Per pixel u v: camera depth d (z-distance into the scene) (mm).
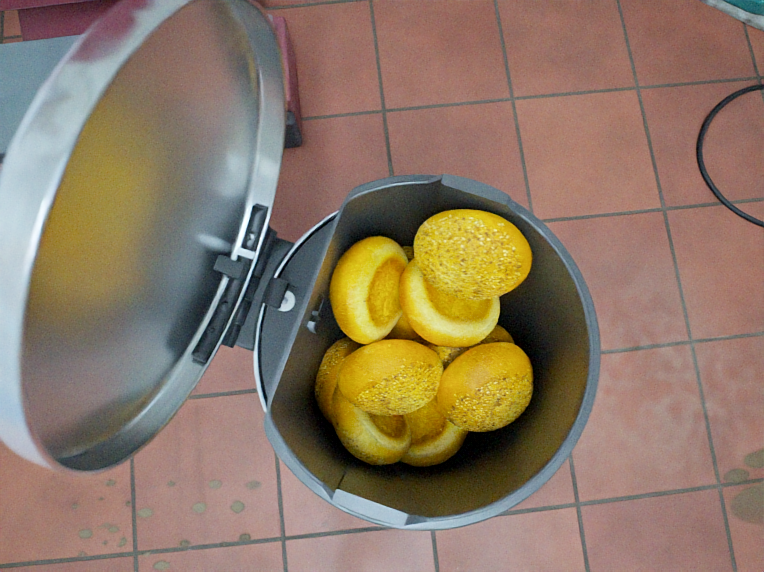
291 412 382
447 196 353
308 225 645
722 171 658
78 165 185
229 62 267
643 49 688
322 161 660
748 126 669
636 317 626
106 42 162
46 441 218
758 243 642
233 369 615
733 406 607
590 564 577
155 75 211
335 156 661
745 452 598
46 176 149
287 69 586
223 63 262
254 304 364
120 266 234
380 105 673
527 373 402
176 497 590
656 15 697
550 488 592
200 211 294
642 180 656
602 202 651
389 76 680
